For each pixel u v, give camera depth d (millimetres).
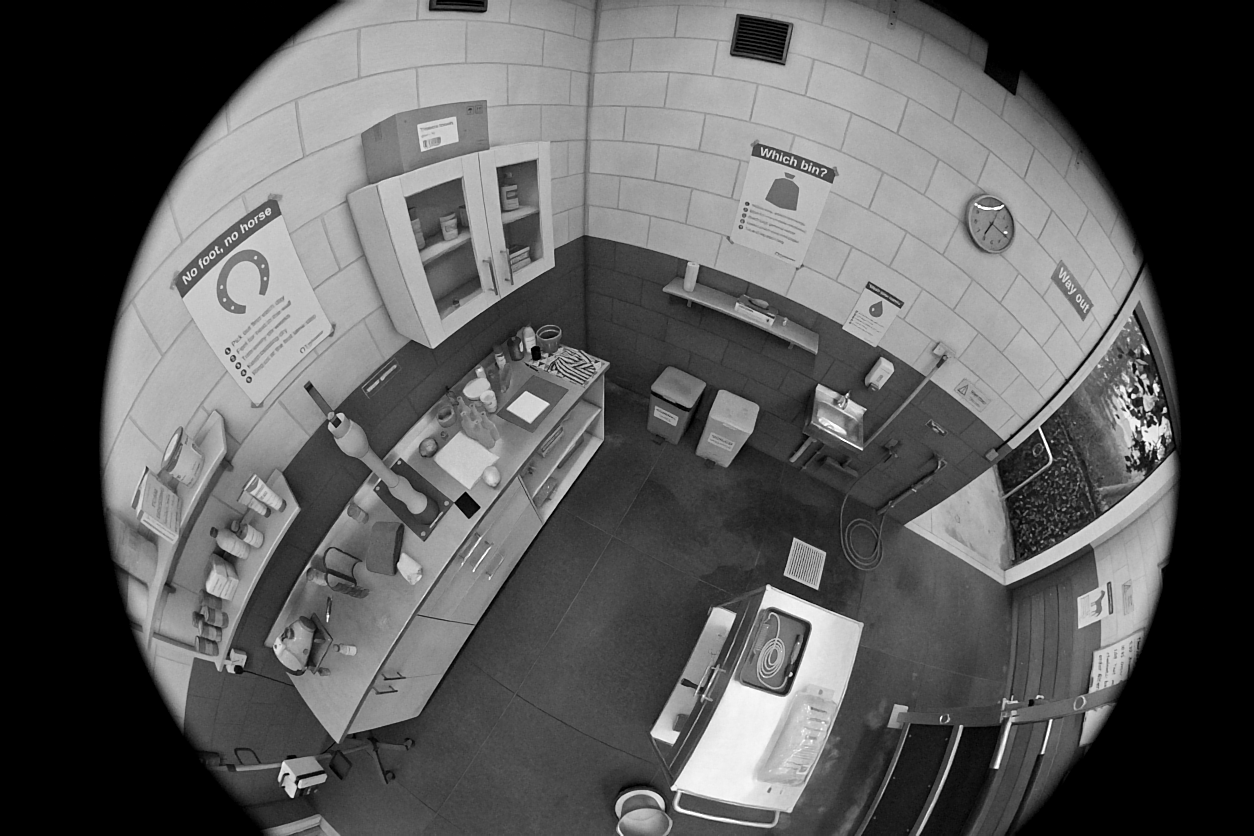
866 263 1170
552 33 529
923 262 973
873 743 1226
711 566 2032
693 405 2190
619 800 1044
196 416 277
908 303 1173
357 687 672
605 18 549
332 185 424
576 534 2076
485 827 814
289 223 368
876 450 1961
